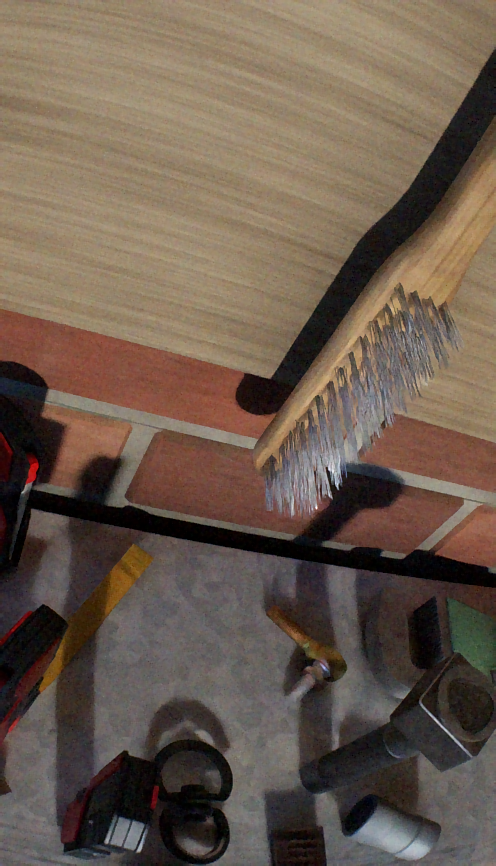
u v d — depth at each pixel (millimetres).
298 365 310
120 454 403
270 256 264
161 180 236
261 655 408
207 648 397
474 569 541
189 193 241
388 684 413
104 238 253
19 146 219
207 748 343
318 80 208
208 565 434
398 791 379
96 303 277
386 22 190
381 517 463
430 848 326
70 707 339
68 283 268
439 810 378
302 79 208
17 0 172
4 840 268
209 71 204
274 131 223
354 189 242
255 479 422
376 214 251
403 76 207
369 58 202
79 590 386
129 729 345
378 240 260
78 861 279
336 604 455
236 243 259
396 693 413
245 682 392
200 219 250
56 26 185
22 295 270
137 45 195
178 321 287
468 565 535
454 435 403
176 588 414
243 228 254
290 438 289
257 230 255
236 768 353
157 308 281
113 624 382
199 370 349
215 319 287
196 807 311
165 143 224
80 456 398
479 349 307
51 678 341
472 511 473
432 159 233
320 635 434
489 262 269
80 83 203
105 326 286
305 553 494
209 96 212
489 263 270
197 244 258
